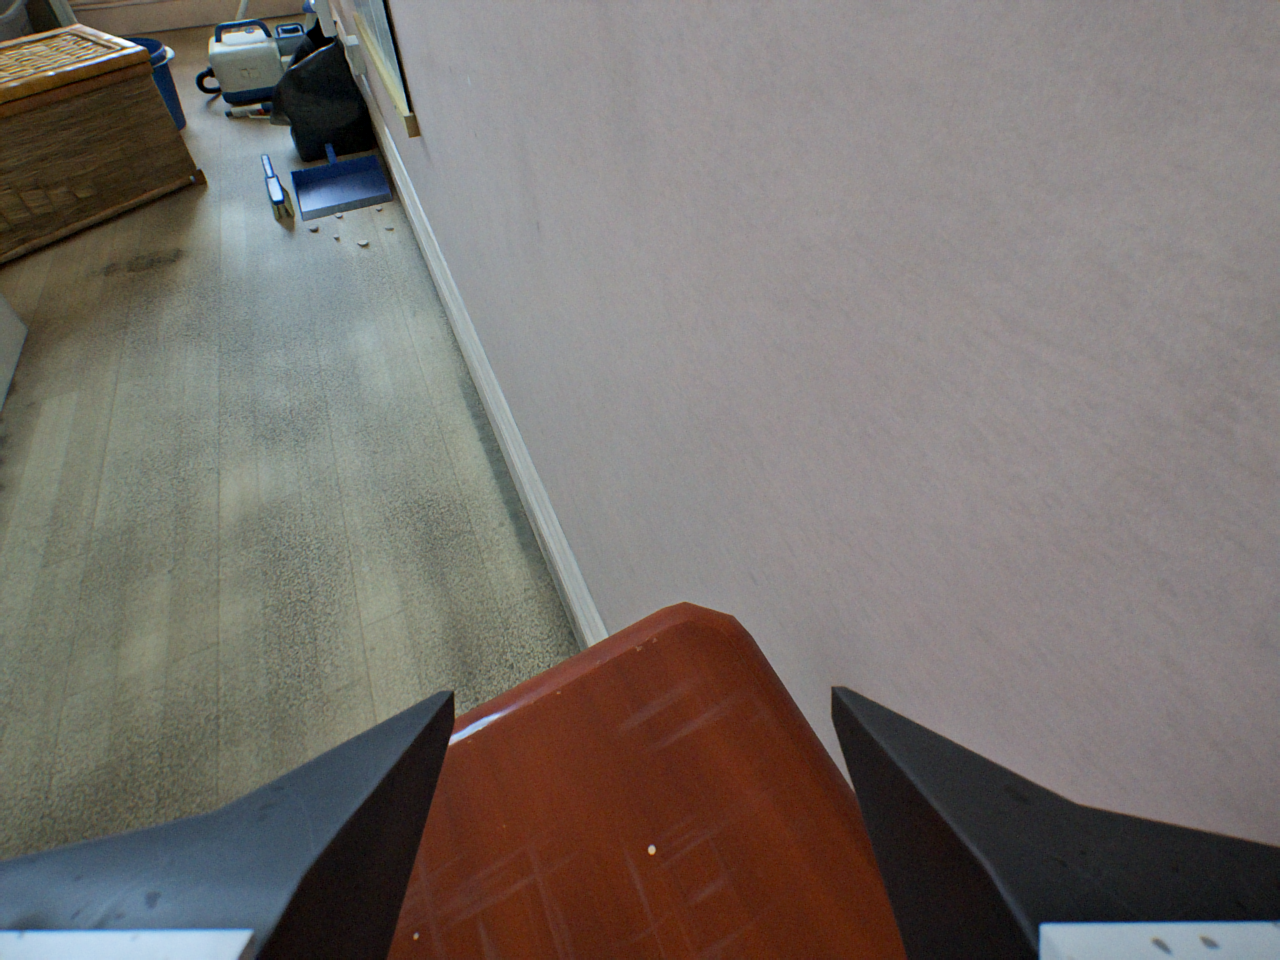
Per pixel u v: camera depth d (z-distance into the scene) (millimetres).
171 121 1852
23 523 1110
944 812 75
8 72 1613
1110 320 121
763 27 189
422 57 828
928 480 180
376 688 913
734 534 324
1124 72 107
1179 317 110
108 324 1496
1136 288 115
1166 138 105
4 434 1255
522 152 494
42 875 65
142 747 860
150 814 805
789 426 242
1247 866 64
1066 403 135
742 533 314
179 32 3055
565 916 189
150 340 1455
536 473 965
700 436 328
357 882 77
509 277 707
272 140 2203
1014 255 136
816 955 183
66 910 62
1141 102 106
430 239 1442
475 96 595
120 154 1774
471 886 194
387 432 1257
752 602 328
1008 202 134
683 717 228
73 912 61
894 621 216
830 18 164
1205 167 101
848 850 201
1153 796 143
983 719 188
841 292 192
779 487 264
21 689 913
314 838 71
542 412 767
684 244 280
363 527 1103
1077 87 115
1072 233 123
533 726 226
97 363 1400
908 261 164
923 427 176
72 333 1473
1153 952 54
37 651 952
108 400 1320
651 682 237
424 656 945
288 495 1151
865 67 158
